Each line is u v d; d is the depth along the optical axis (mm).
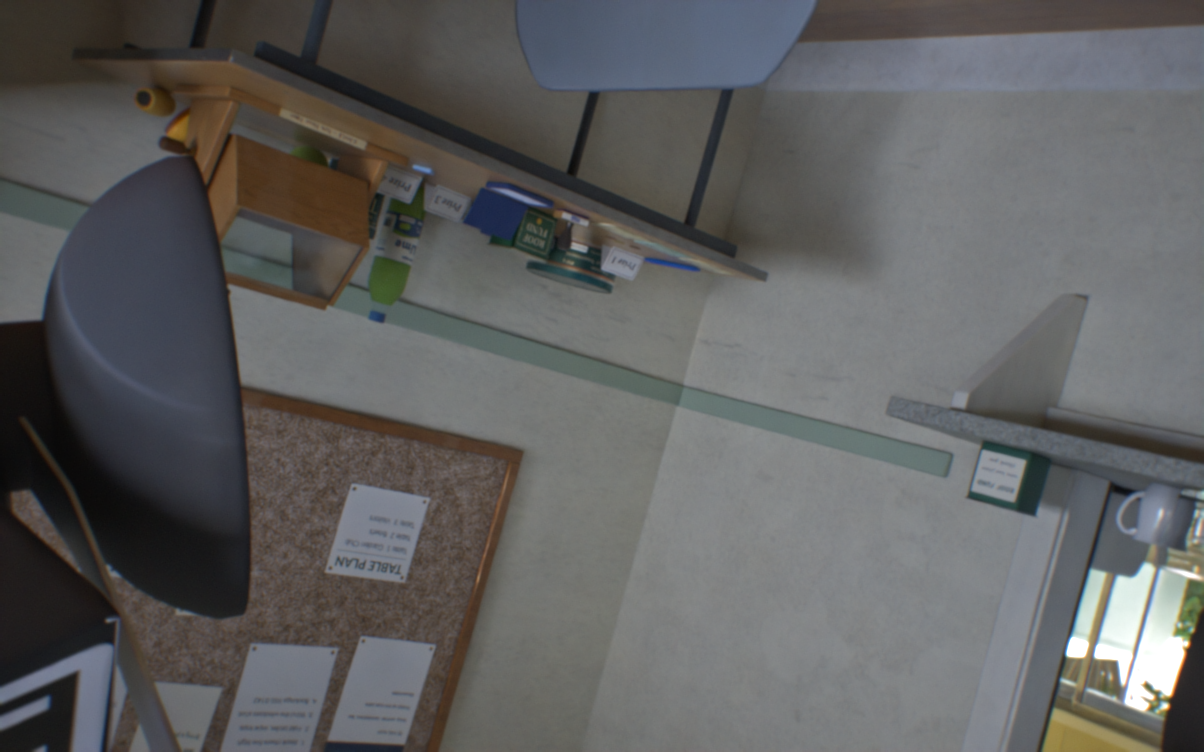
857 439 3030
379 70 2752
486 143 2248
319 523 2829
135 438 99
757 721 3091
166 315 98
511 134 2993
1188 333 2566
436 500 3017
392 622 2998
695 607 3297
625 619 3461
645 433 3430
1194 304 2570
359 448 2860
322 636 2885
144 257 101
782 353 3266
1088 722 6691
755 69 942
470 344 2997
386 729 3038
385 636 2992
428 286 2919
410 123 2147
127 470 100
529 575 3256
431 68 2831
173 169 107
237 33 2548
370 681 2987
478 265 2996
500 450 3098
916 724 2799
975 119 3011
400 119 2083
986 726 2669
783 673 3066
